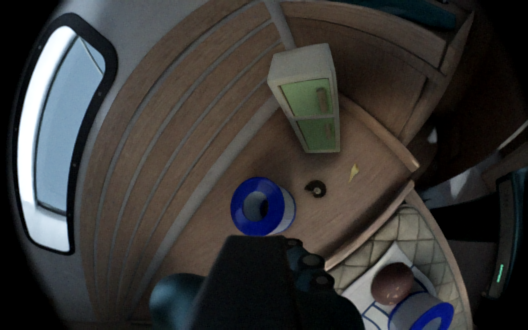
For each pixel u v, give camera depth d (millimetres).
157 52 146
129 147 190
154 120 206
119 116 153
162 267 392
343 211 261
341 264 223
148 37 124
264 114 400
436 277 111
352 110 304
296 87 160
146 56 138
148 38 125
